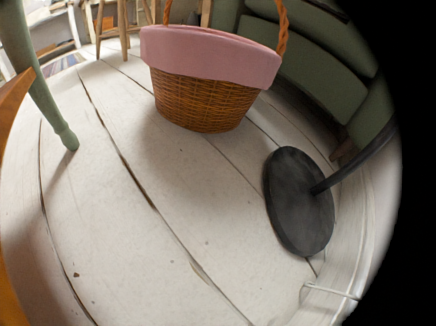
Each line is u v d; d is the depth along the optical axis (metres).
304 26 0.113
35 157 0.256
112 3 0.993
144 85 0.413
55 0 0.415
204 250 0.176
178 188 0.228
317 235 0.144
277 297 0.115
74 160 0.253
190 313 0.122
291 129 0.336
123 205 0.210
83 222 0.191
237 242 0.180
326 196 0.184
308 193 0.187
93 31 1.060
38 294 0.103
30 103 0.423
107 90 0.402
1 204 0.179
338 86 0.137
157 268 0.162
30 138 0.293
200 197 0.220
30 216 0.181
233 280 0.147
